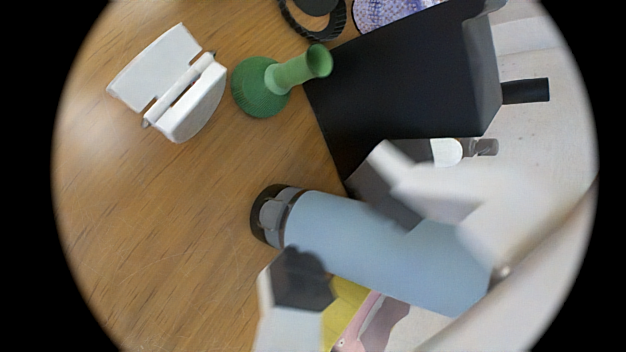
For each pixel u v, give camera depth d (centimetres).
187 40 18.0
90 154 18.1
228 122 26.2
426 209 5.8
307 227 22.9
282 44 30.0
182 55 17.9
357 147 31.5
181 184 23.4
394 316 33.0
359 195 6.1
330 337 29.7
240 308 28.2
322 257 22.2
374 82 24.3
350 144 32.1
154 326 21.7
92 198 18.3
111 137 19.1
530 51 88.8
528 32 84.5
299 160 32.9
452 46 17.4
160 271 22.3
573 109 61.4
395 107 24.2
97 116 18.2
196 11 22.9
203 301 25.2
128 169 20.2
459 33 16.6
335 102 29.7
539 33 81.7
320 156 35.3
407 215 6.1
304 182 33.7
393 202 5.7
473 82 17.8
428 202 5.1
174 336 23.1
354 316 32.7
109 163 19.1
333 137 33.8
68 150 16.8
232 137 26.6
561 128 61.0
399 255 18.8
